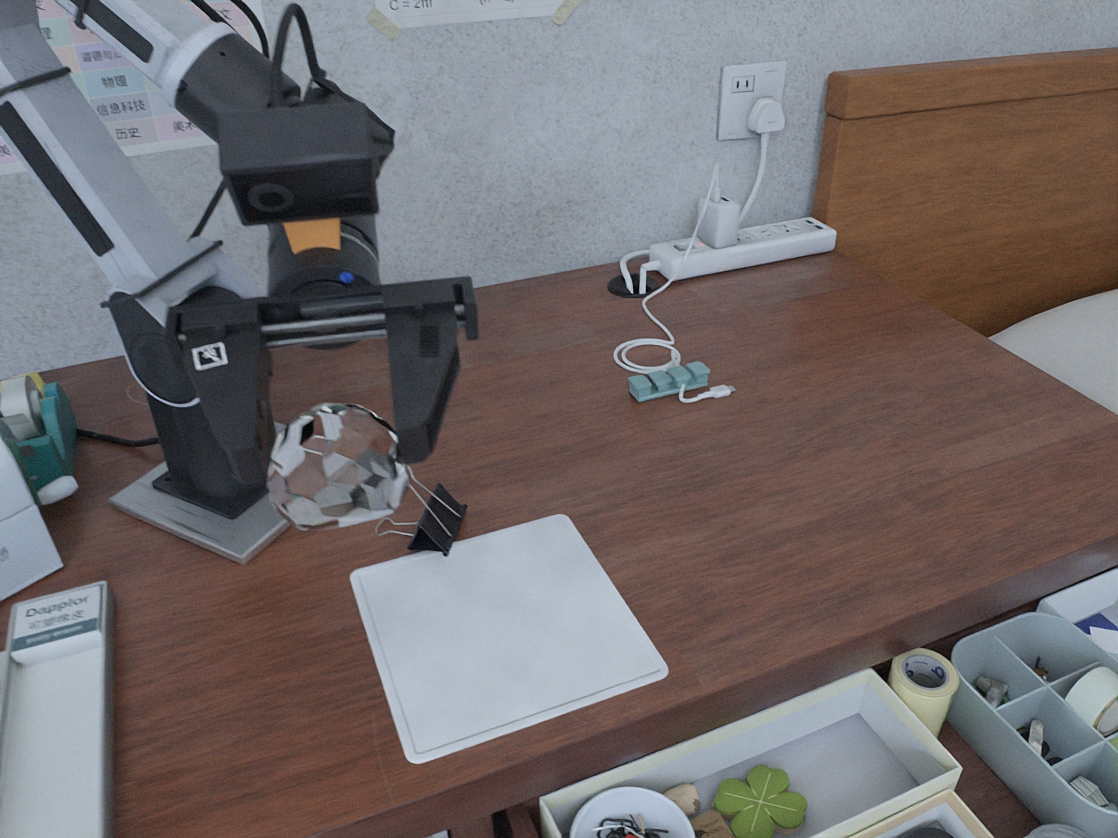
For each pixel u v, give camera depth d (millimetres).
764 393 792
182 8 497
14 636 529
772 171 1085
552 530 636
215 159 826
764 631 552
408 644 546
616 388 802
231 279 621
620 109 963
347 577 599
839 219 1096
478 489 680
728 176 1064
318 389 809
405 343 407
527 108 922
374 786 463
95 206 548
